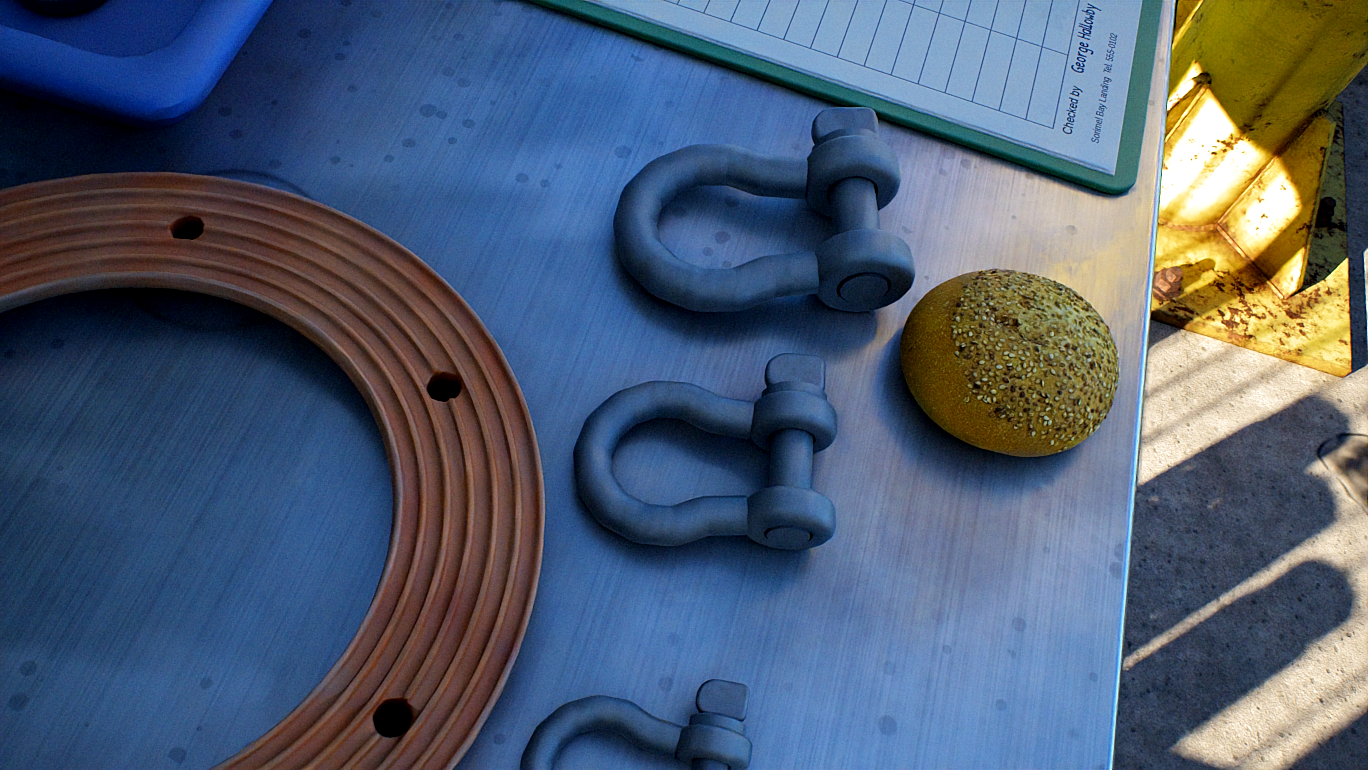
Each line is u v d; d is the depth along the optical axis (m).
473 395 0.356
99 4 0.437
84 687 0.318
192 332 0.377
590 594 0.351
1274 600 1.378
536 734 0.320
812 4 0.489
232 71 0.434
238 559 0.341
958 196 0.453
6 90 0.416
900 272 0.393
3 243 0.360
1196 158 1.527
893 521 0.377
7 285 0.355
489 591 0.327
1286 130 1.460
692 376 0.395
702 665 0.344
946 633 0.360
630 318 0.403
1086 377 0.376
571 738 0.323
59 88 0.363
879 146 0.413
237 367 0.373
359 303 0.369
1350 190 1.750
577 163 0.435
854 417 0.395
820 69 0.470
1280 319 1.572
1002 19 0.501
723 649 0.348
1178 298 1.566
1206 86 1.450
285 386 0.372
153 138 0.414
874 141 0.412
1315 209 1.500
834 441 0.389
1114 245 0.451
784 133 0.457
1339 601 1.389
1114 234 0.454
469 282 0.401
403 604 0.320
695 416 0.371
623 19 0.471
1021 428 0.375
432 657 0.314
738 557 0.363
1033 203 0.456
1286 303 1.588
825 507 0.348
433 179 0.422
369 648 0.314
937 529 0.378
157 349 0.372
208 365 0.372
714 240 0.425
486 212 0.418
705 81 0.465
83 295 0.378
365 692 0.308
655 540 0.351
